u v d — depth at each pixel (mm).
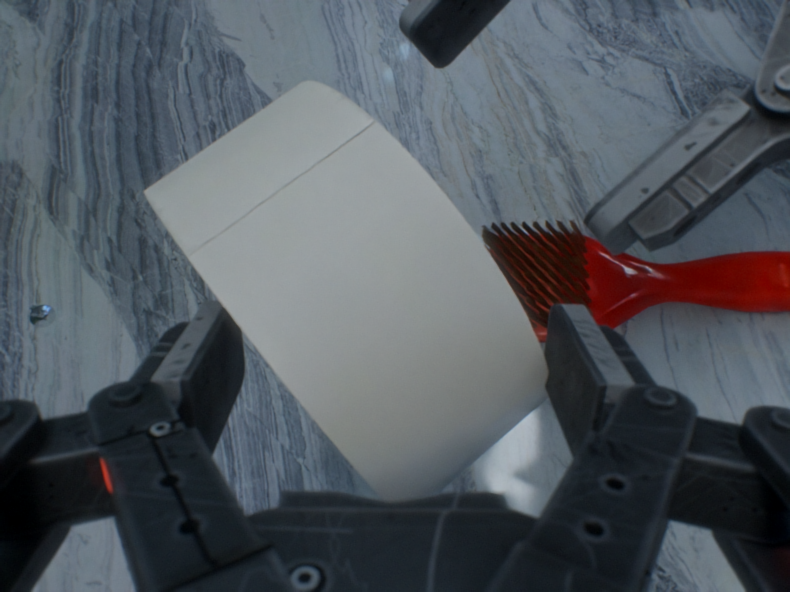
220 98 470
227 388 135
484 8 167
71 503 99
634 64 433
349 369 120
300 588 69
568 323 131
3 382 401
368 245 121
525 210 400
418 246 123
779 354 345
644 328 361
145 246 427
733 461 97
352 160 126
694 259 373
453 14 162
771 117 120
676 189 127
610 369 114
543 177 408
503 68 447
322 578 70
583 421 118
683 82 422
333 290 119
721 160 124
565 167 409
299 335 118
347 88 458
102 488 100
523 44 453
